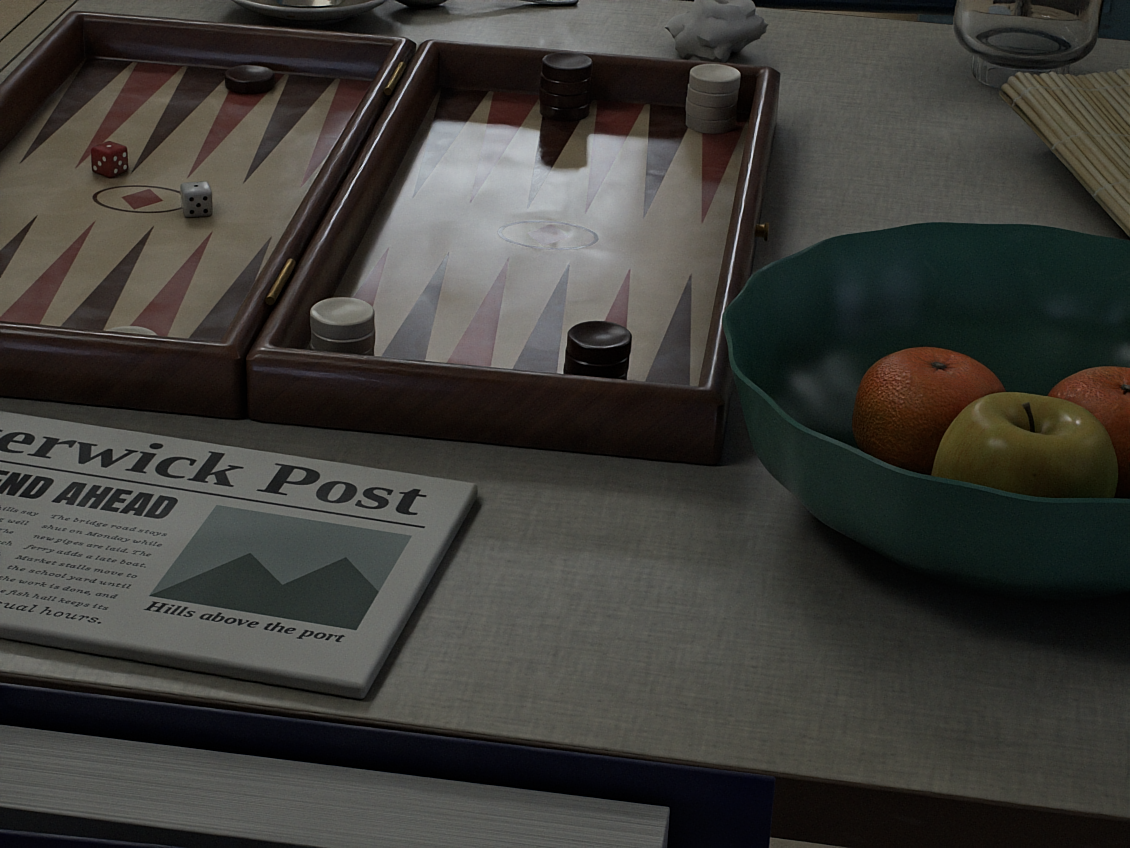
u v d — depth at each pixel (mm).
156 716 768
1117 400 987
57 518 962
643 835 735
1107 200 1255
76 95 1354
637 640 915
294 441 1038
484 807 744
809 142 1356
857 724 873
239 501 979
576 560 963
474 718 867
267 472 1000
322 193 1189
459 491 992
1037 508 872
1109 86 1355
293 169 1274
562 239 1210
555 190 1263
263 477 996
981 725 875
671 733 864
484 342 1107
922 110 1406
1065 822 835
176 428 1044
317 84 1383
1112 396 989
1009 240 1082
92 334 1046
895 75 1455
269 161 1282
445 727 862
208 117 1333
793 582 955
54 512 966
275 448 1032
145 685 878
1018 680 901
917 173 1323
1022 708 885
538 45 1477
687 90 1369
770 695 887
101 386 1053
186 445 1017
